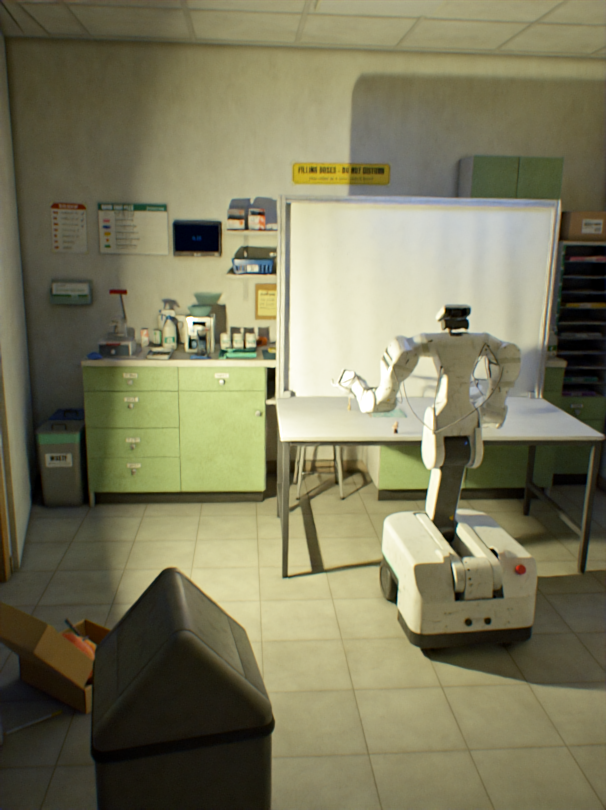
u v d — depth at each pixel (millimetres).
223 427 4200
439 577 2797
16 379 3830
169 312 4347
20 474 3777
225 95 4328
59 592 3283
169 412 4155
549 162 4271
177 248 4475
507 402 3987
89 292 4525
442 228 3871
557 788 2178
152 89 4290
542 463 4407
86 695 2458
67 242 4460
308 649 2873
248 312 4651
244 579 3433
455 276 3942
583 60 4434
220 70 4293
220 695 1466
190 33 4015
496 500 4490
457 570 2790
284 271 3829
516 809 2097
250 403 4178
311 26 3846
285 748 2326
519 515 4260
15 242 4174
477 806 2105
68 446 4166
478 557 2862
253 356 4181
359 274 3904
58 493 4239
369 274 3904
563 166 4579
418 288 3942
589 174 4603
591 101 4496
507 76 4423
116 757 1430
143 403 4131
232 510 4262
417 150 4488
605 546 3860
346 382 3362
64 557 3627
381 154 4477
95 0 3461
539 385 4072
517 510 4336
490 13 3561
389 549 3111
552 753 2324
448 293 3960
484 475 4397
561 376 4281
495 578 2804
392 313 3965
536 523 4148
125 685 1466
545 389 4294
